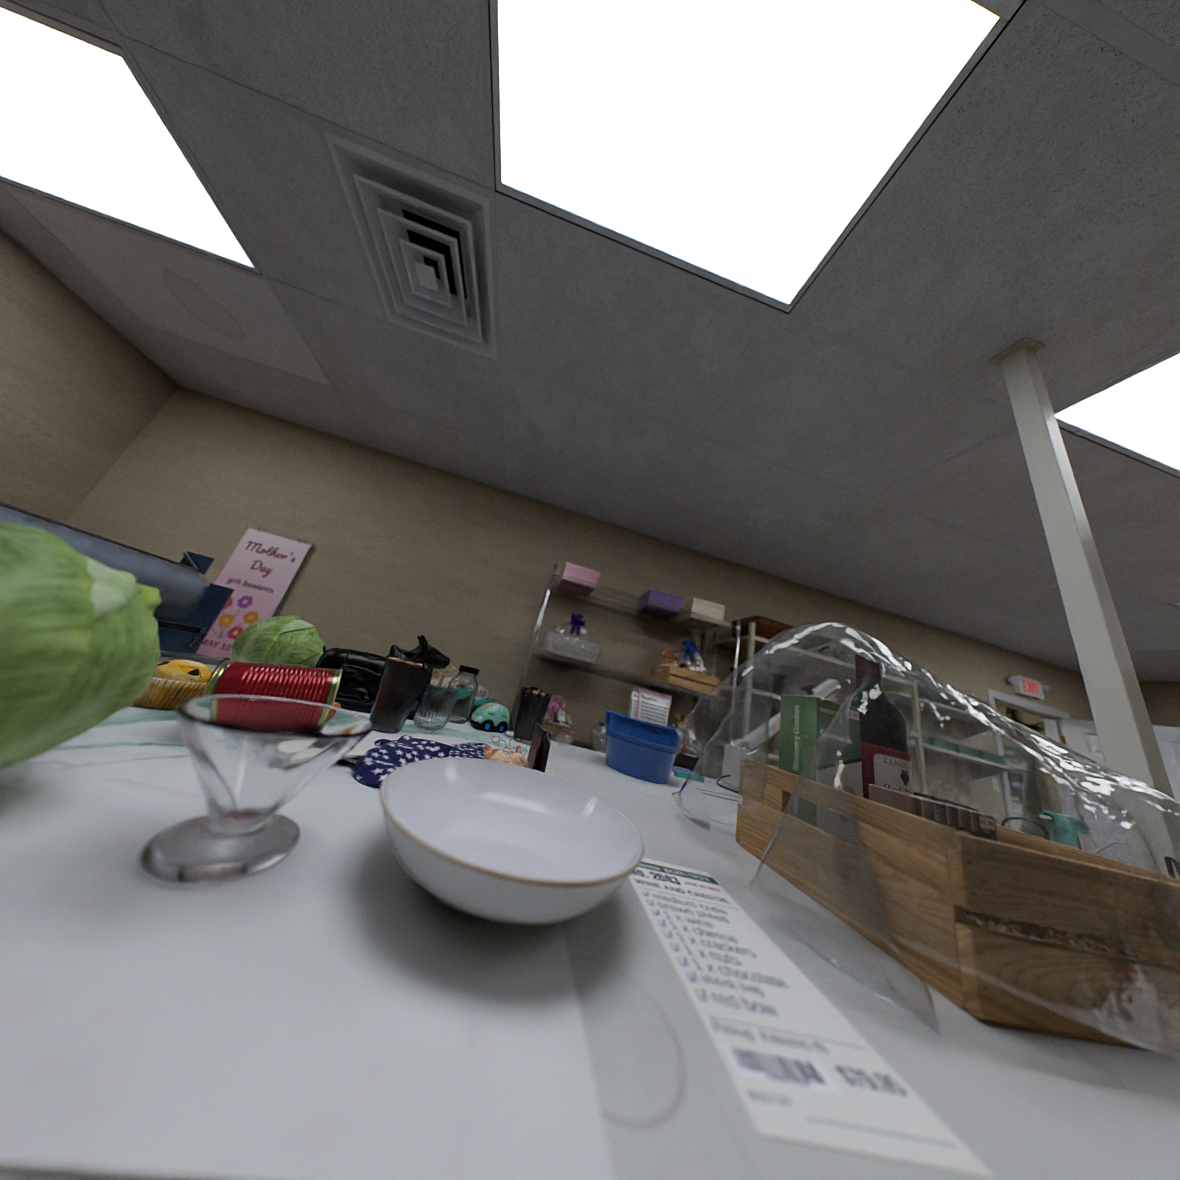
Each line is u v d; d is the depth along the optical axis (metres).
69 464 2.058
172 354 2.186
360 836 0.242
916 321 1.129
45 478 1.980
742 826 0.446
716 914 0.262
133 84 1.044
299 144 1.082
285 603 2.221
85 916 0.137
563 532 2.767
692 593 2.839
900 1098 0.150
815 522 2.229
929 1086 0.160
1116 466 1.420
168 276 1.651
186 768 0.276
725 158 0.905
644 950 0.203
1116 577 2.040
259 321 1.774
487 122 0.943
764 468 1.895
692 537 2.780
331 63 0.913
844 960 0.245
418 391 1.974
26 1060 0.094
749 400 1.535
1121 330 1.032
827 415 1.513
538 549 2.681
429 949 0.163
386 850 0.233
